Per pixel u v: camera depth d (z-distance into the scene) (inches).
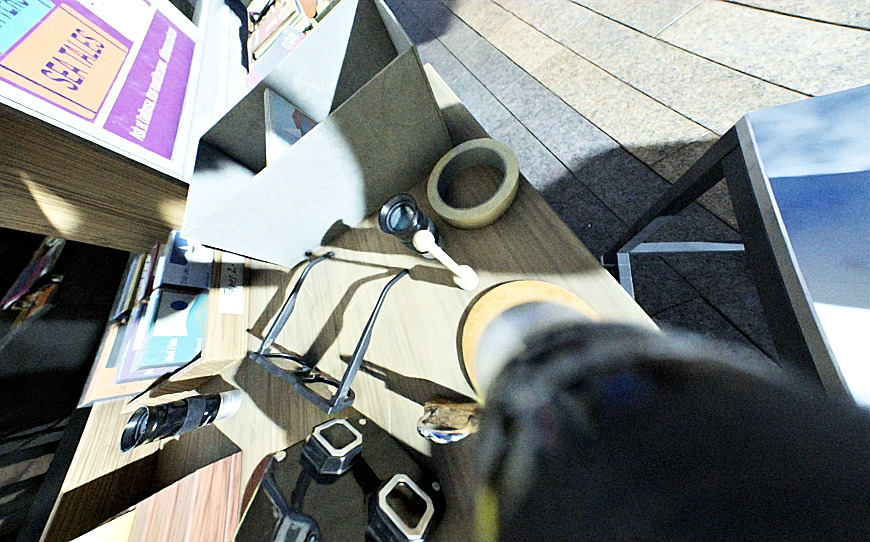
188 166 43.60
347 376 7.54
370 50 11.49
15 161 10.84
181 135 47.85
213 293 12.34
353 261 11.30
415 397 8.00
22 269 49.34
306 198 9.59
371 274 10.57
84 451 11.03
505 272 8.08
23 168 11.07
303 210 10.05
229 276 13.46
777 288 9.59
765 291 10.02
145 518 9.25
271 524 4.66
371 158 9.14
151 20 60.46
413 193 11.10
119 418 12.08
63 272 51.28
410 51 6.76
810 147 9.86
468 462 6.79
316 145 7.97
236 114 11.72
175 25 67.20
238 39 75.04
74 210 12.90
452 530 6.48
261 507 4.87
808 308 8.62
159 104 49.15
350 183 9.76
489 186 9.46
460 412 6.44
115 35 49.68
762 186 10.16
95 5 49.86
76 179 11.90
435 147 9.82
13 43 35.90
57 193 12.12
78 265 49.15
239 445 10.52
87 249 50.12
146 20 59.05
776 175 9.95
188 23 69.86
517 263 8.01
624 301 6.48
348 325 10.18
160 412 9.11
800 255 9.00
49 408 32.10
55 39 40.40
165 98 51.16
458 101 11.82
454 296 8.57
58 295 47.24
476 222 8.49
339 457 5.87
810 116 10.18
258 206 9.12
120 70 46.30
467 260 8.82
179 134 48.05
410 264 9.85
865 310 8.14
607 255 28.25
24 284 51.92
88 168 11.70
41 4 41.84
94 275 43.61
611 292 6.66
